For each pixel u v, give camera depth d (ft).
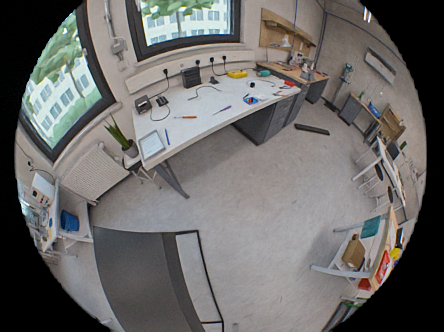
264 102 2.514
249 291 1.938
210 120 2.123
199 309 1.465
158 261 0.947
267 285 2.001
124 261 0.829
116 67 1.653
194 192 3.983
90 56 0.897
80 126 1.817
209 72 3.612
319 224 2.976
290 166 4.475
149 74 2.326
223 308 1.528
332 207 3.239
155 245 1.072
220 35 2.736
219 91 2.816
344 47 3.213
